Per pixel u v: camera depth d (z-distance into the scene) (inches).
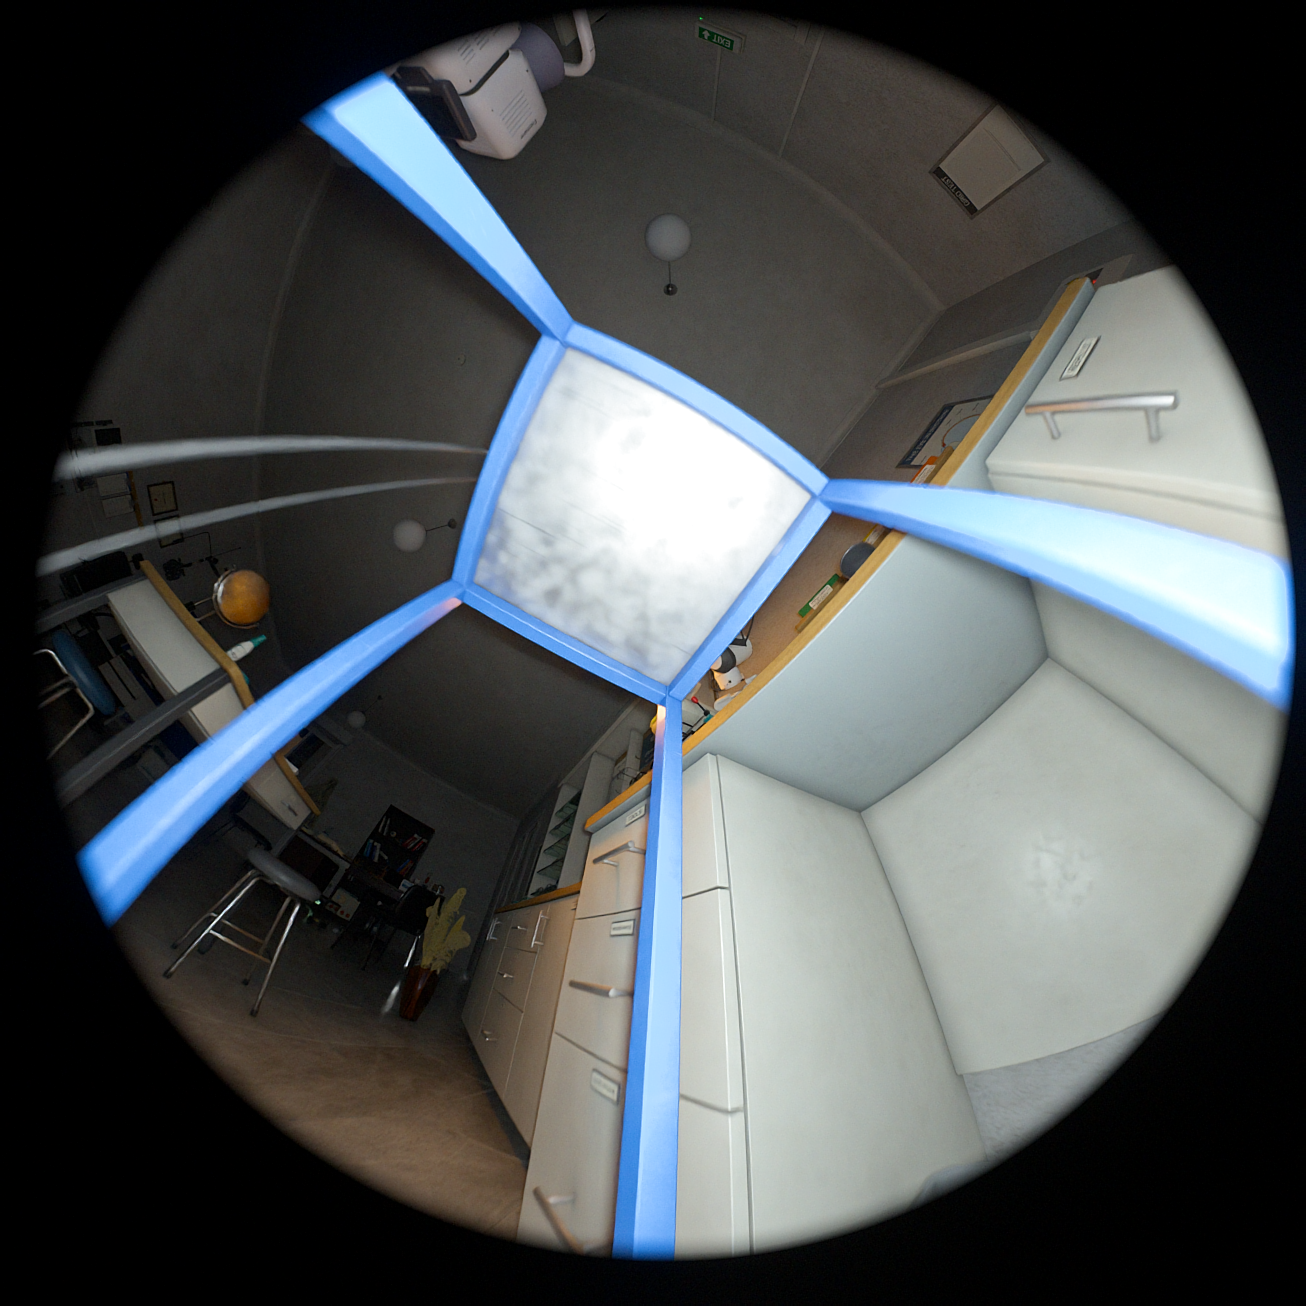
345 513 89.26
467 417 75.39
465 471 84.49
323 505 86.59
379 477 83.13
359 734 161.21
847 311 54.88
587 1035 8.34
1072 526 2.27
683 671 16.26
